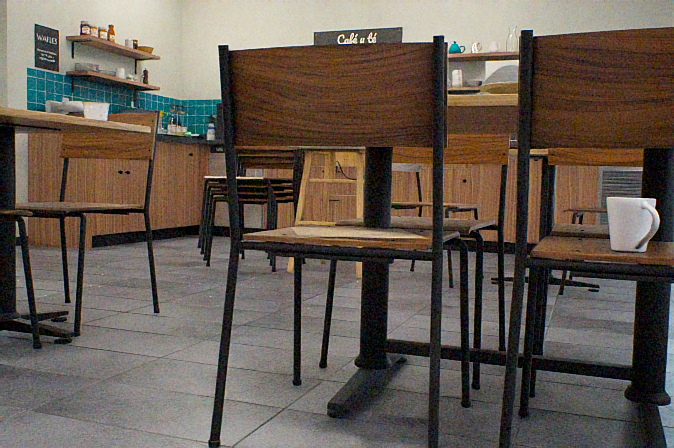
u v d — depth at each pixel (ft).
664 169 5.138
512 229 17.926
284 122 4.399
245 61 4.430
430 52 4.055
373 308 6.018
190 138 20.845
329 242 4.499
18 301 9.738
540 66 3.829
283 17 22.134
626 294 11.769
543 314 7.264
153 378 6.195
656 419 4.938
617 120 3.703
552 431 5.111
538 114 3.888
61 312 8.468
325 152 14.091
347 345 7.621
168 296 10.442
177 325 8.425
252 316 9.089
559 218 17.495
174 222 20.095
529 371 5.350
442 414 5.426
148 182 8.941
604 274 3.899
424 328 8.611
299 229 5.231
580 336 8.377
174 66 23.199
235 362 6.802
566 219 17.435
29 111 6.461
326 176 14.348
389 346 6.042
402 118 4.168
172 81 23.130
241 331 8.184
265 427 5.045
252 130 4.516
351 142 4.275
